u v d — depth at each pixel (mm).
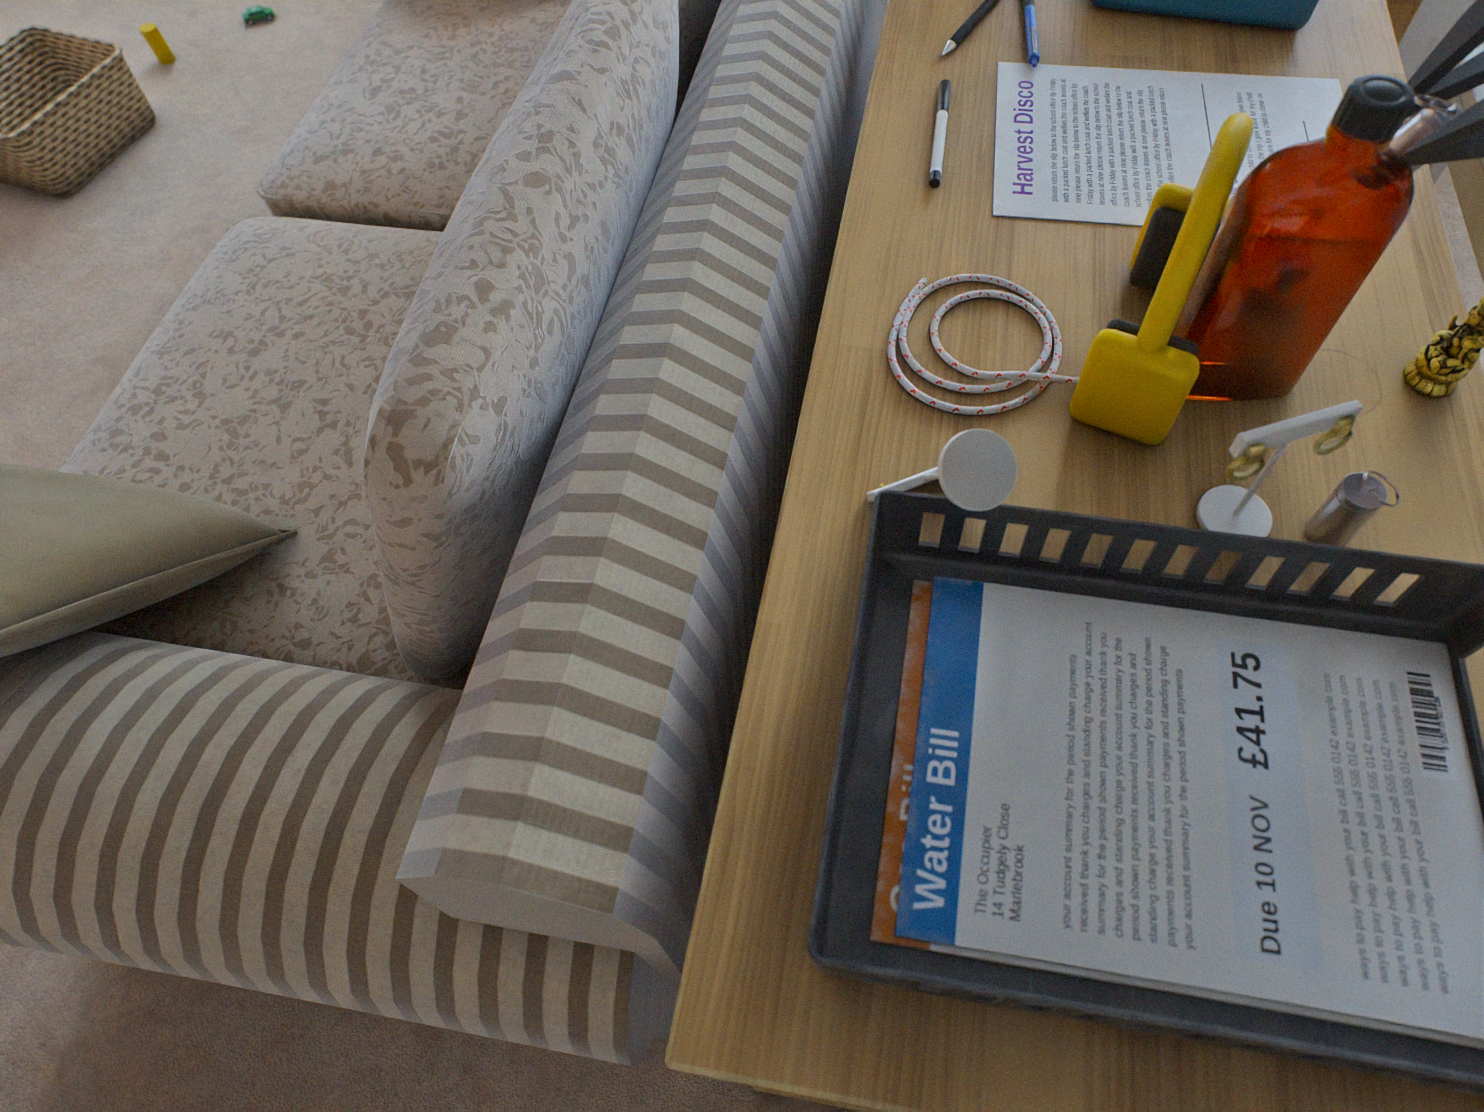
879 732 520
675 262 726
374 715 752
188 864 688
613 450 634
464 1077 1149
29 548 756
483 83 1426
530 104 741
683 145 825
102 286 1889
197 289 1226
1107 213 734
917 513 539
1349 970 449
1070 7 884
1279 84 812
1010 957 457
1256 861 476
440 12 1533
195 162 2086
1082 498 600
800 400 1000
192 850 691
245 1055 1169
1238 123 520
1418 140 517
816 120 873
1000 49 853
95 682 767
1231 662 532
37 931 717
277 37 2331
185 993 1207
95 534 809
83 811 705
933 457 620
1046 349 658
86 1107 1146
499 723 540
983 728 516
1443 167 931
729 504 674
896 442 627
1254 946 455
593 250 738
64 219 1998
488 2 1542
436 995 676
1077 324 677
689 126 841
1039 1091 433
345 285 1210
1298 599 544
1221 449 616
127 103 2084
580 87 743
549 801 517
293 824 691
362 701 768
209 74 2257
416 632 775
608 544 594
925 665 537
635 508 614
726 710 758
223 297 1206
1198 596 556
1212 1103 428
